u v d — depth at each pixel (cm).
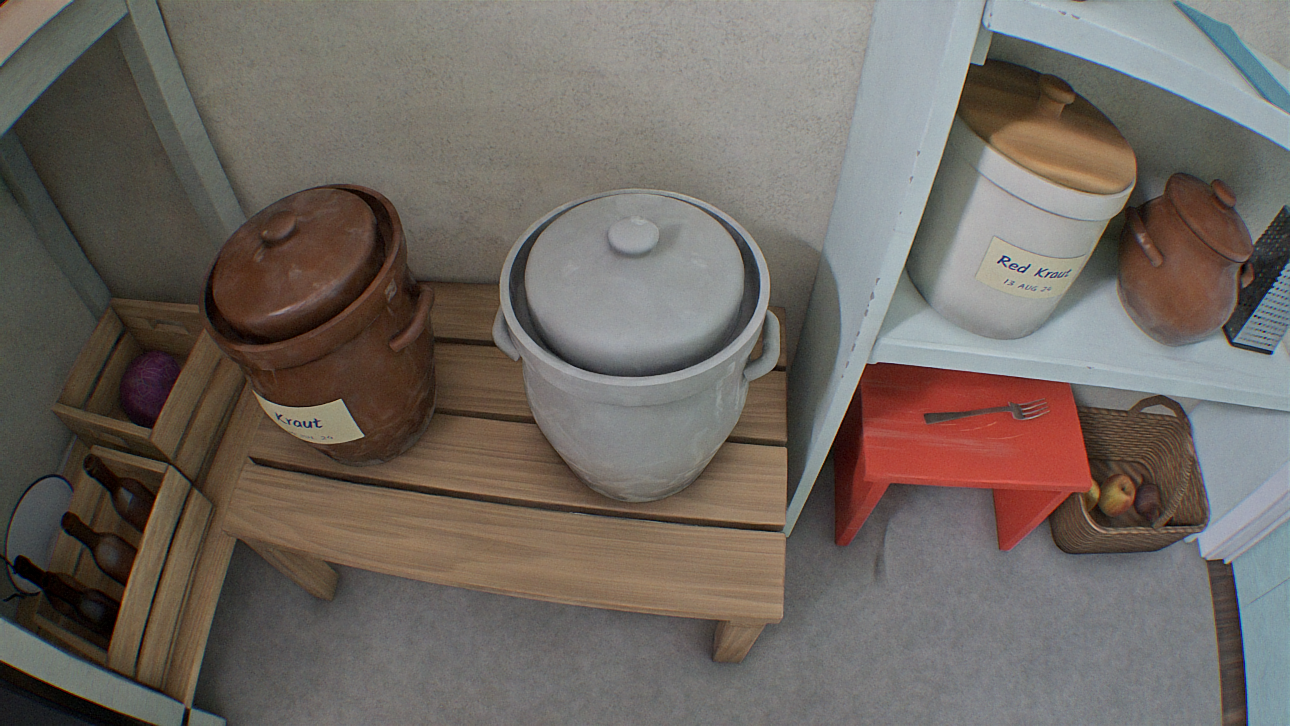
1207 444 88.5
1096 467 101.1
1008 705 80.1
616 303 51.8
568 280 53.3
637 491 68.0
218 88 66.7
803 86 62.7
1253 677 70.7
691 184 75.3
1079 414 94.6
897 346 58.7
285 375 57.7
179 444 92.3
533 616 91.4
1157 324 57.2
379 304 57.9
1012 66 52.5
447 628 90.1
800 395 89.3
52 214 80.9
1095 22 30.2
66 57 42.4
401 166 76.9
